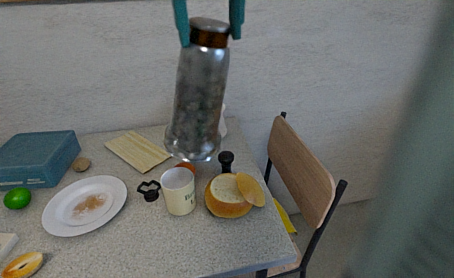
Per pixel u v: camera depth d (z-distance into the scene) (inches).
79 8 29.18
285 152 34.10
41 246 21.51
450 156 2.37
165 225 23.35
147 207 25.18
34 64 31.25
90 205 25.13
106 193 26.55
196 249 21.27
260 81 39.24
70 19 29.56
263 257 20.60
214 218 24.00
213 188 24.44
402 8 37.71
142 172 29.12
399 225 3.05
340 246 51.97
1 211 24.75
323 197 25.96
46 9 28.53
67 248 21.36
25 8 28.04
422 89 2.56
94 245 21.60
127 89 35.48
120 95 35.72
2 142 35.62
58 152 28.35
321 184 26.31
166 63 34.74
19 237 22.25
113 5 29.76
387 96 46.34
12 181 26.47
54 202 24.85
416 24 39.66
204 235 22.43
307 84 41.31
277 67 38.58
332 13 35.89
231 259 20.49
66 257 20.66
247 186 24.15
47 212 23.76
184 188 22.42
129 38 32.06
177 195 22.53
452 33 2.15
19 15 28.26
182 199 22.99
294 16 35.00
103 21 30.42
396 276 3.23
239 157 31.92
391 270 3.29
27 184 26.89
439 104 2.37
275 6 33.76
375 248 3.49
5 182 26.45
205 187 27.51
